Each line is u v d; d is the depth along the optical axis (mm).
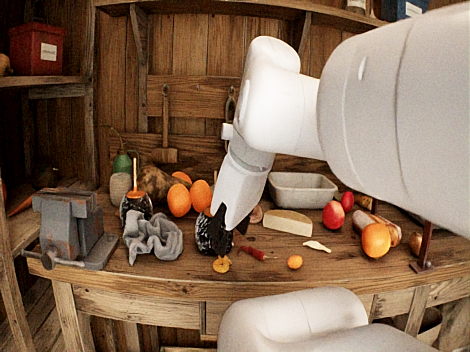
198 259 608
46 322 834
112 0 771
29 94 929
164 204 878
